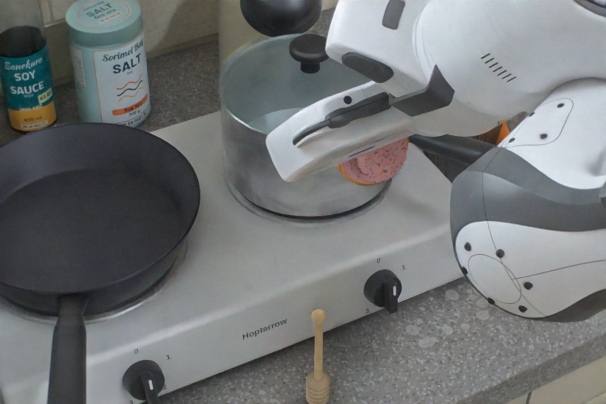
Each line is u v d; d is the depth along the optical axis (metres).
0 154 0.975
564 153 0.529
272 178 0.949
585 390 1.136
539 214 0.509
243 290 0.921
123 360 0.877
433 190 1.018
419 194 1.014
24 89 1.146
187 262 0.945
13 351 0.867
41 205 0.977
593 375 1.123
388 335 0.983
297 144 0.679
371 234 0.973
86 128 1.003
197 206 0.916
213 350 0.918
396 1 0.643
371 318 0.999
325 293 0.947
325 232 0.975
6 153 0.979
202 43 1.334
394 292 0.948
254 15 1.028
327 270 0.941
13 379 0.845
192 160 1.048
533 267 0.522
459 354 0.967
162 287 0.919
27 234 0.948
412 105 0.643
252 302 0.914
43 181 1.001
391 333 0.985
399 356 0.965
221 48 1.214
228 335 0.918
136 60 1.154
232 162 0.979
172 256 0.894
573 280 0.514
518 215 0.518
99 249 0.935
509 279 0.536
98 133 1.004
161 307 0.906
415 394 0.933
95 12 1.138
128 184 0.999
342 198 0.963
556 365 0.976
